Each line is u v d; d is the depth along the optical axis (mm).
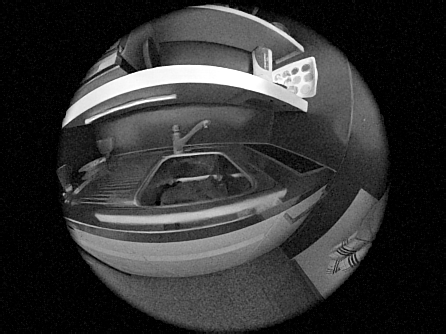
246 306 248
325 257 270
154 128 519
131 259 163
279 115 651
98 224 72
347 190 251
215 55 397
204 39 295
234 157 432
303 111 427
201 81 245
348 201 238
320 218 394
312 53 180
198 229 124
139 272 259
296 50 252
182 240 128
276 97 339
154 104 425
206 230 130
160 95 310
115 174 255
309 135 453
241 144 679
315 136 414
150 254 163
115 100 188
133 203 155
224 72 247
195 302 272
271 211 167
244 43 331
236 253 305
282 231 370
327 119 314
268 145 720
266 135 796
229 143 716
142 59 170
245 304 265
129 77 149
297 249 515
